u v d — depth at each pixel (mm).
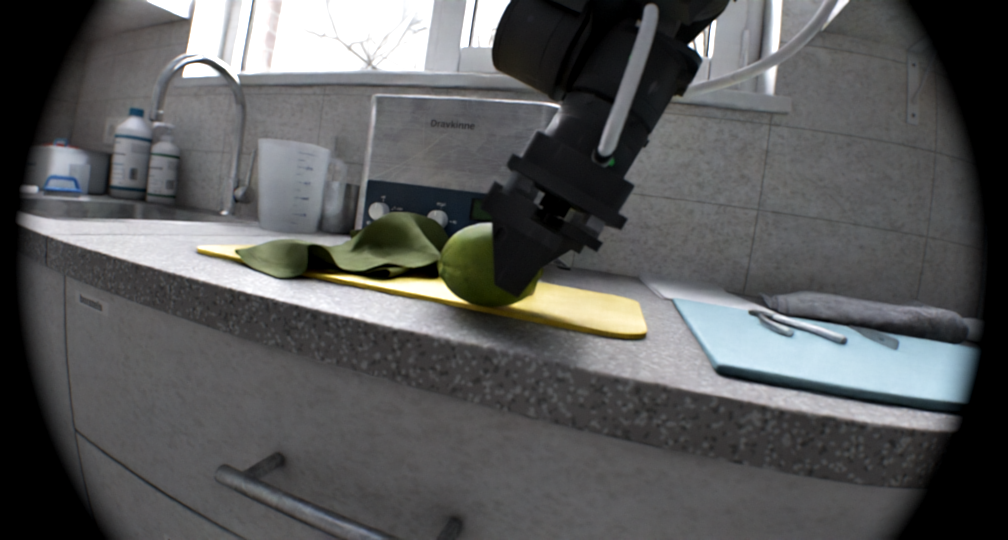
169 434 300
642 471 205
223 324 249
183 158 1051
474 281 253
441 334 215
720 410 175
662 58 227
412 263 370
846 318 460
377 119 564
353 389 248
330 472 257
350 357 224
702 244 725
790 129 675
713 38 782
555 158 225
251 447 274
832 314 468
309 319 230
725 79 243
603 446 210
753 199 698
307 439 260
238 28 1124
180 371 291
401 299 286
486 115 523
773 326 325
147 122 1091
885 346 320
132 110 986
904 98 617
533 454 220
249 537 282
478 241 255
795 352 256
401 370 216
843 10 568
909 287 632
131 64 1112
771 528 189
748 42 759
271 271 311
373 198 568
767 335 306
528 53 247
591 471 212
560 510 217
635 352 232
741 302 554
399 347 216
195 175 1039
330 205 808
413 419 238
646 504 205
